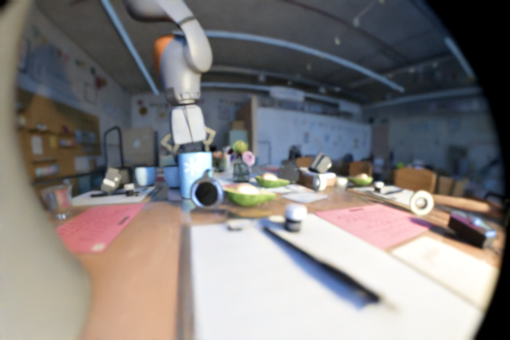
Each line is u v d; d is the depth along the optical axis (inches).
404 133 194.08
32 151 68.91
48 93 76.03
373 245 7.19
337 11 68.70
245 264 6.70
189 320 4.25
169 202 17.32
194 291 5.42
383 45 85.57
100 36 91.67
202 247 8.15
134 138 217.06
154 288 5.66
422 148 167.29
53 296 3.08
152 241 9.22
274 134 173.28
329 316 3.80
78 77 104.58
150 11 9.81
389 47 81.73
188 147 274.28
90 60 115.80
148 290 5.54
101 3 60.54
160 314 4.54
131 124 250.09
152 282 5.97
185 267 6.75
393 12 49.83
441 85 97.75
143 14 10.03
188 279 6.03
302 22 88.95
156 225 11.48
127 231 10.48
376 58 107.10
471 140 91.67
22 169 3.51
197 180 13.24
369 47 95.39
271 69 167.22
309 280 5.40
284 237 8.15
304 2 68.69
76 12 60.00
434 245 5.80
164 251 8.21
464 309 2.07
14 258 2.40
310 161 82.37
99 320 4.00
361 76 151.07
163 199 18.63
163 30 102.25
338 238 8.09
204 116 263.88
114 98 180.86
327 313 3.92
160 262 7.28
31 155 68.40
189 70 14.28
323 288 4.91
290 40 114.92
